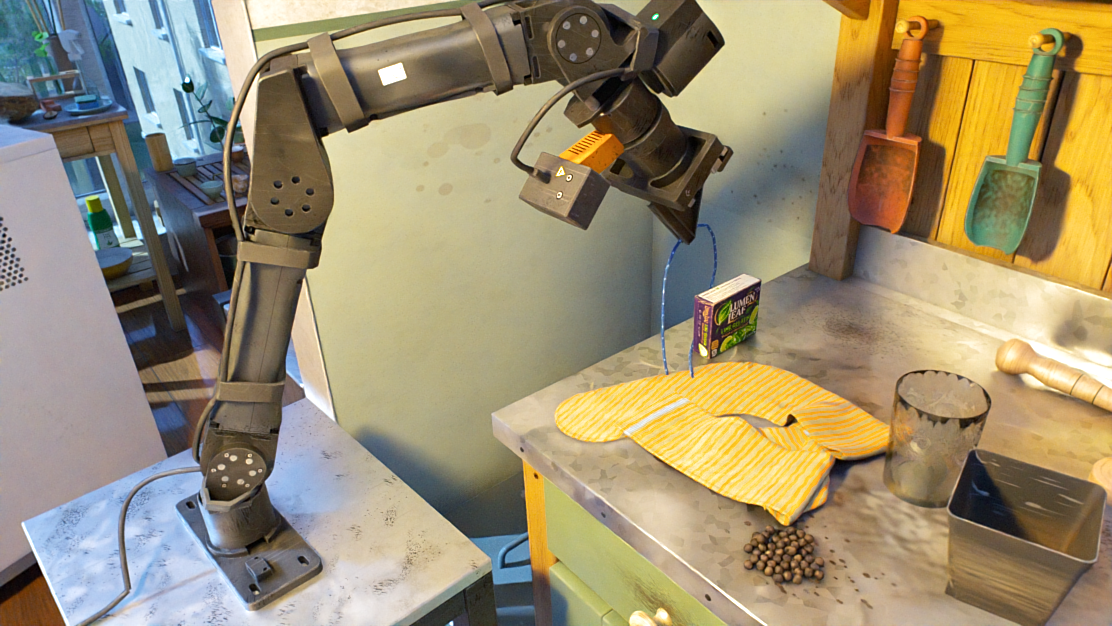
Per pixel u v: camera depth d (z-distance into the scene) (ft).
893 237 3.335
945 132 3.076
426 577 2.452
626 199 4.505
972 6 2.806
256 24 2.958
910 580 2.054
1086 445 2.485
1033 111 2.605
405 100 2.038
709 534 2.222
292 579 2.427
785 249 4.007
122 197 9.541
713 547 2.179
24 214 5.041
